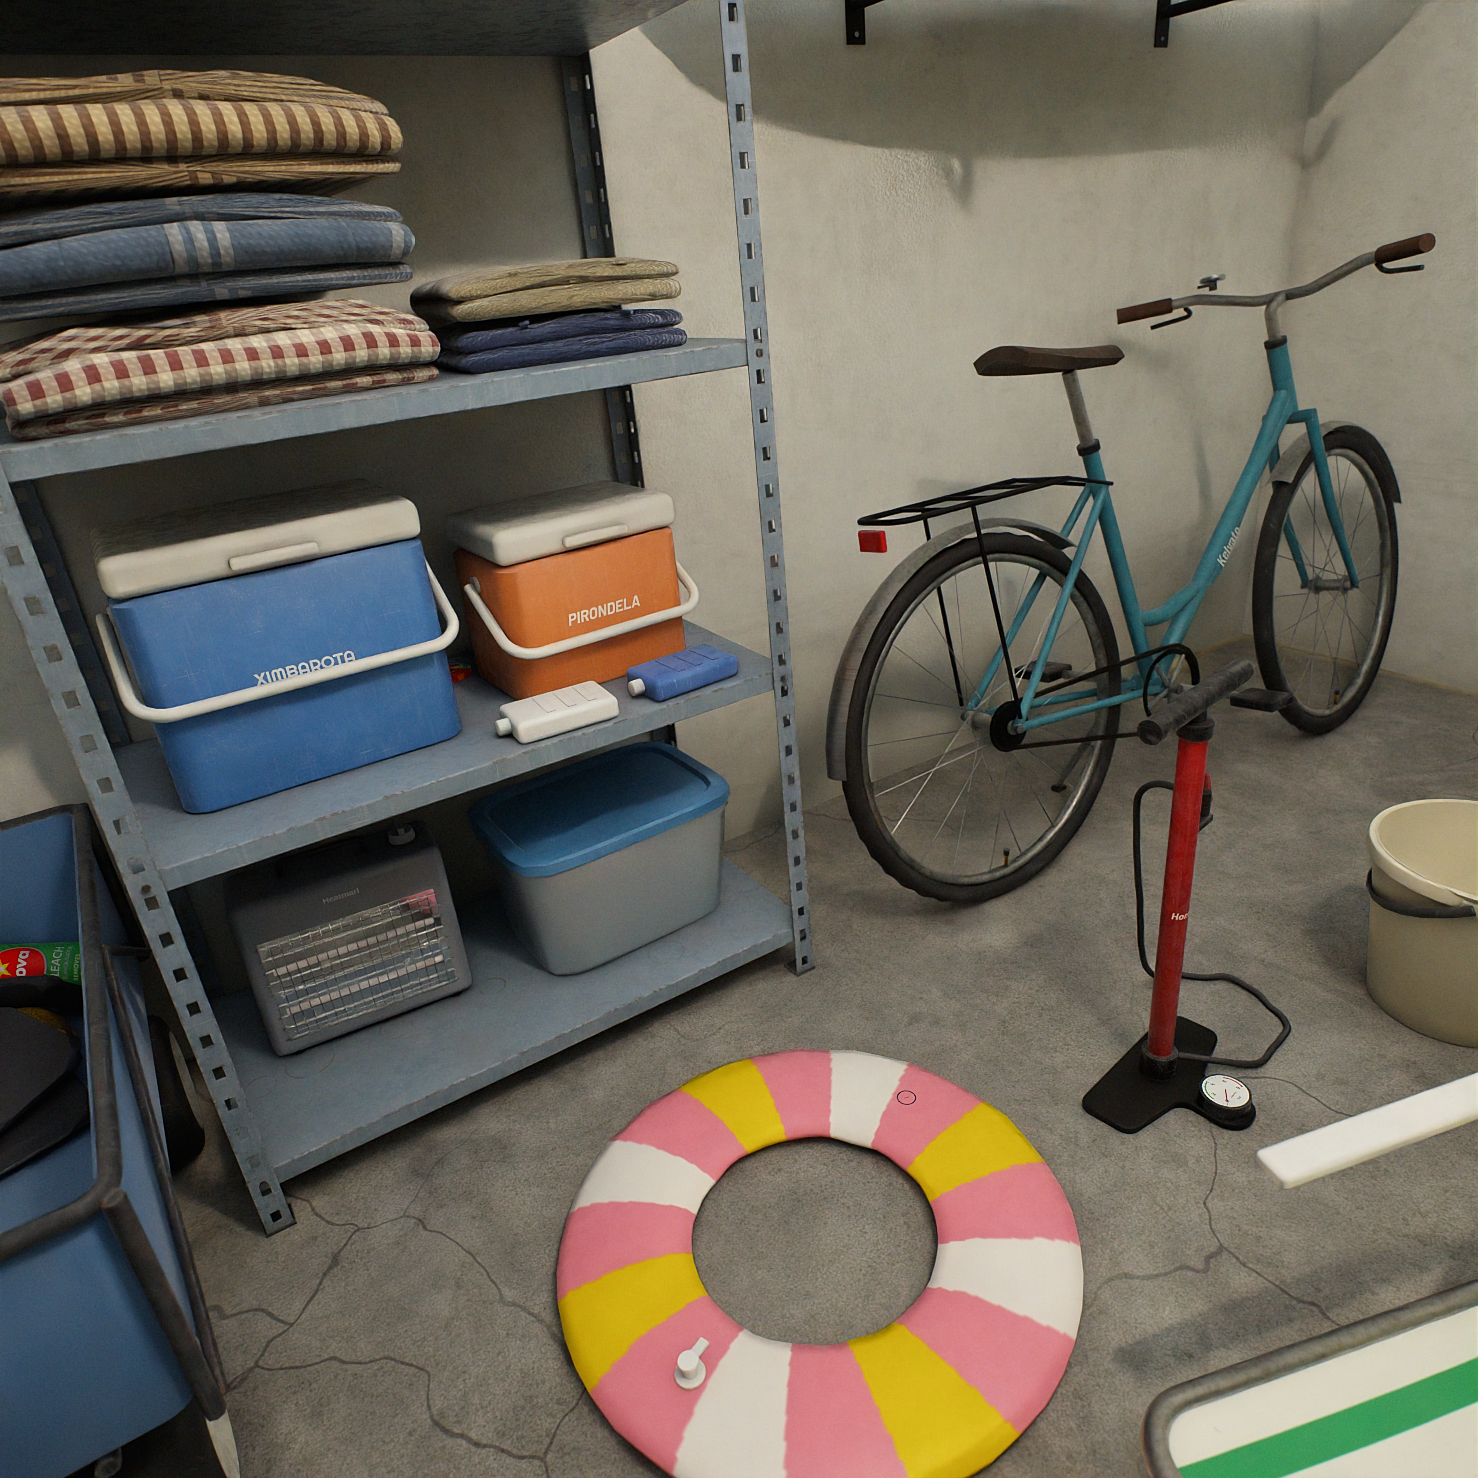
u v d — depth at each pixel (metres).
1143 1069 1.466
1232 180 2.366
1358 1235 1.224
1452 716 2.393
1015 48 1.943
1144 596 2.682
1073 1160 1.359
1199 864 1.946
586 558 1.459
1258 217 2.453
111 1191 0.784
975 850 2.062
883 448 2.076
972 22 1.876
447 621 1.353
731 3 1.203
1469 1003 1.436
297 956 1.473
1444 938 1.412
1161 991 1.400
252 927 1.429
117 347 1.037
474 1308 1.243
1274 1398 0.853
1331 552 2.691
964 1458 1.014
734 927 1.731
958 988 1.690
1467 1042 1.469
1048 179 2.082
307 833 1.226
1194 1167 1.332
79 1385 0.818
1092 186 2.150
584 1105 1.529
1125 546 2.577
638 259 1.305
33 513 1.350
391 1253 1.325
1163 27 2.111
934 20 1.834
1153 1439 0.814
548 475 1.721
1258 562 2.112
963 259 2.033
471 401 1.169
